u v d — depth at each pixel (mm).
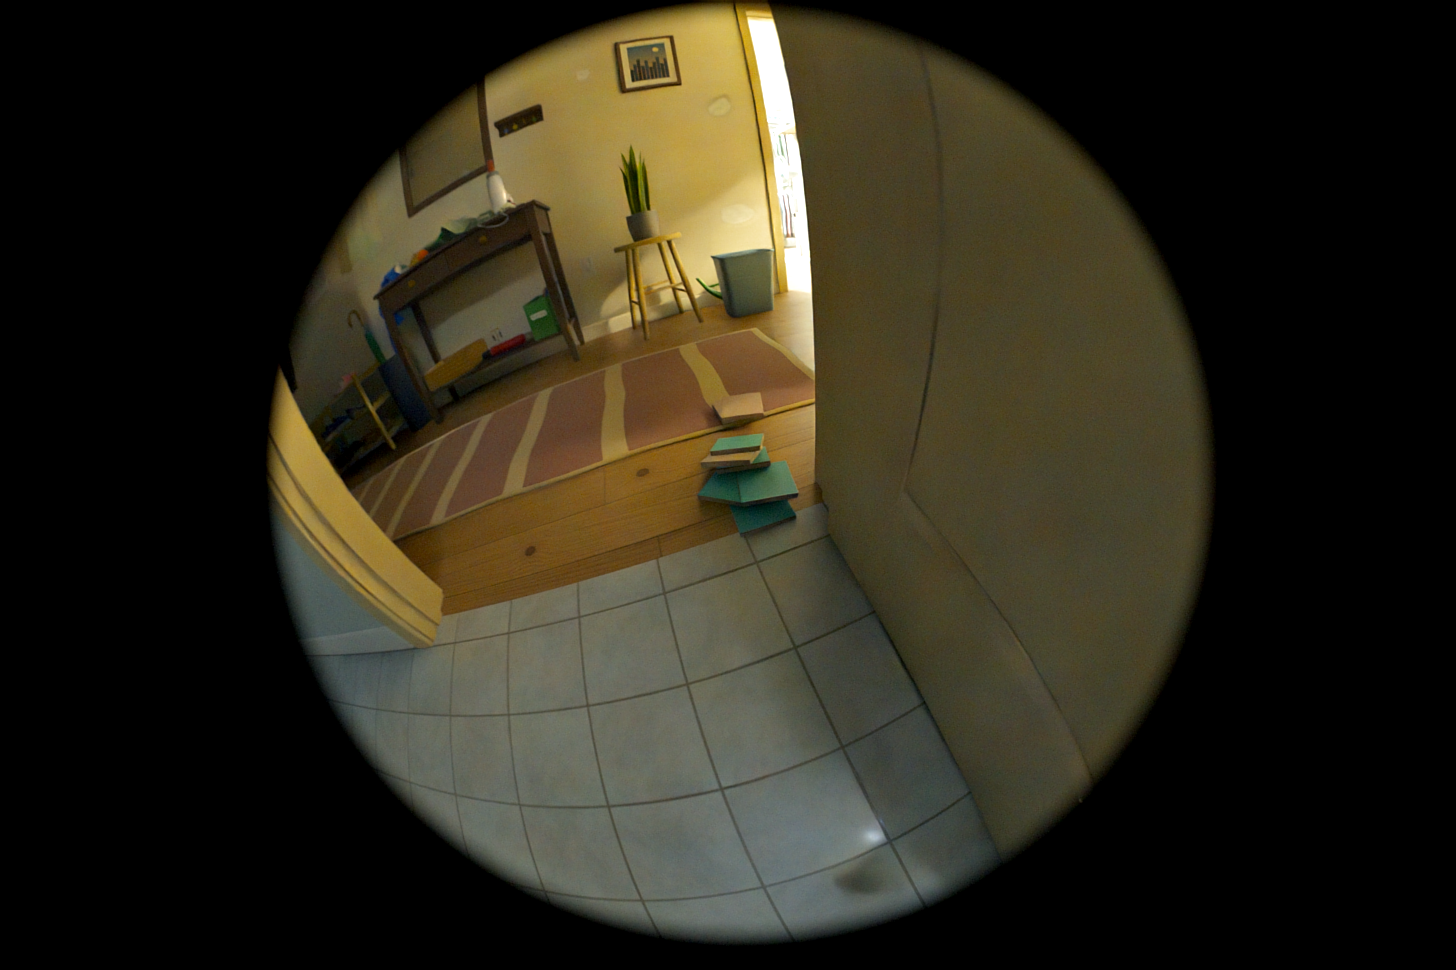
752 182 1346
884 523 337
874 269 218
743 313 1489
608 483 707
